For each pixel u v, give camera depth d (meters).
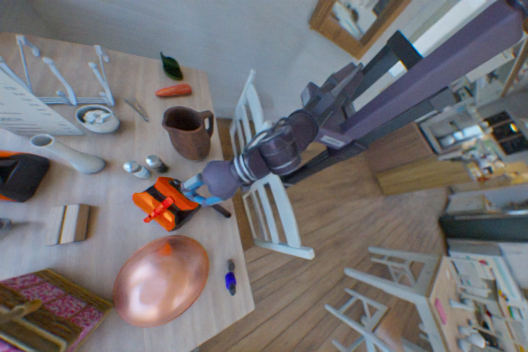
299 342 1.044
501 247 2.596
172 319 0.311
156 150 0.430
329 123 0.553
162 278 0.276
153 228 0.360
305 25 0.874
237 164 0.211
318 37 0.965
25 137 0.302
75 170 0.327
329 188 1.876
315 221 1.555
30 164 0.269
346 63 1.241
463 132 1.639
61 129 0.321
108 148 0.375
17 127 0.280
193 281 0.319
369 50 1.165
